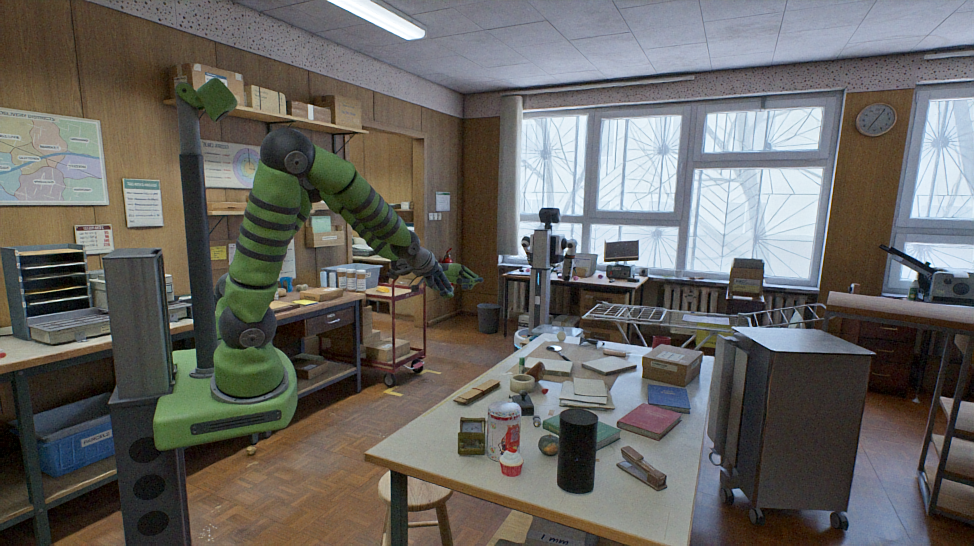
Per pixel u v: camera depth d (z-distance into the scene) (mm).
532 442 1588
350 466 2858
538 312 4571
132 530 1189
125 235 2926
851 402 2268
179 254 3223
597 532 1194
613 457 1503
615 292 5010
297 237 4083
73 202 2674
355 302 3798
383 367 4021
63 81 2593
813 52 4290
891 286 4640
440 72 5168
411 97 5263
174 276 3208
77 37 2625
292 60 3856
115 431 1140
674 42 4087
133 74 2884
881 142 4444
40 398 2634
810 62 4584
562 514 1231
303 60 3951
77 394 2785
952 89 4254
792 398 2283
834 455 2316
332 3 3379
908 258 4167
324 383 3587
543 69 4989
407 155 6746
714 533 2328
